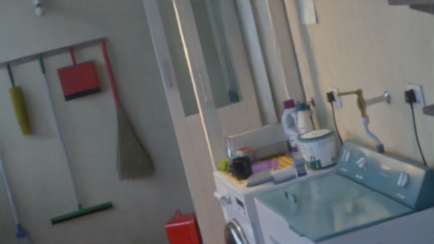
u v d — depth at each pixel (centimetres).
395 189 335.2
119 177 632.8
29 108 617.8
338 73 405.3
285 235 351.0
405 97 329.7
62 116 623.1
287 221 340.2
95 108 627.2
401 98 343.8
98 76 625.2
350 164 380.7
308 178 399.0
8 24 608.9
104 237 638.3
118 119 626.8
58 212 629.6
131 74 629.9
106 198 635.6
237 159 424.2
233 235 417.3
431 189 318.8
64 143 625.3
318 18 411.7
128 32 626.3
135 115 633.6
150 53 631.1
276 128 462.8
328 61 414.1
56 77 619.3
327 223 325.2
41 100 618.9
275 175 397.6
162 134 639.0
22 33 611.5
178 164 643.8
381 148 356.9
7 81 612.8
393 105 353.3
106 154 632.3
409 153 350.5
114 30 624.1
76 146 627.3
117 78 628.1
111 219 638.0
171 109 553.3
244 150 449.5
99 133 629.7
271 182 403.7
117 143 628.5
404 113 344.8
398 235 318.1
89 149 629.4
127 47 627.3
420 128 334.1
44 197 626.5
